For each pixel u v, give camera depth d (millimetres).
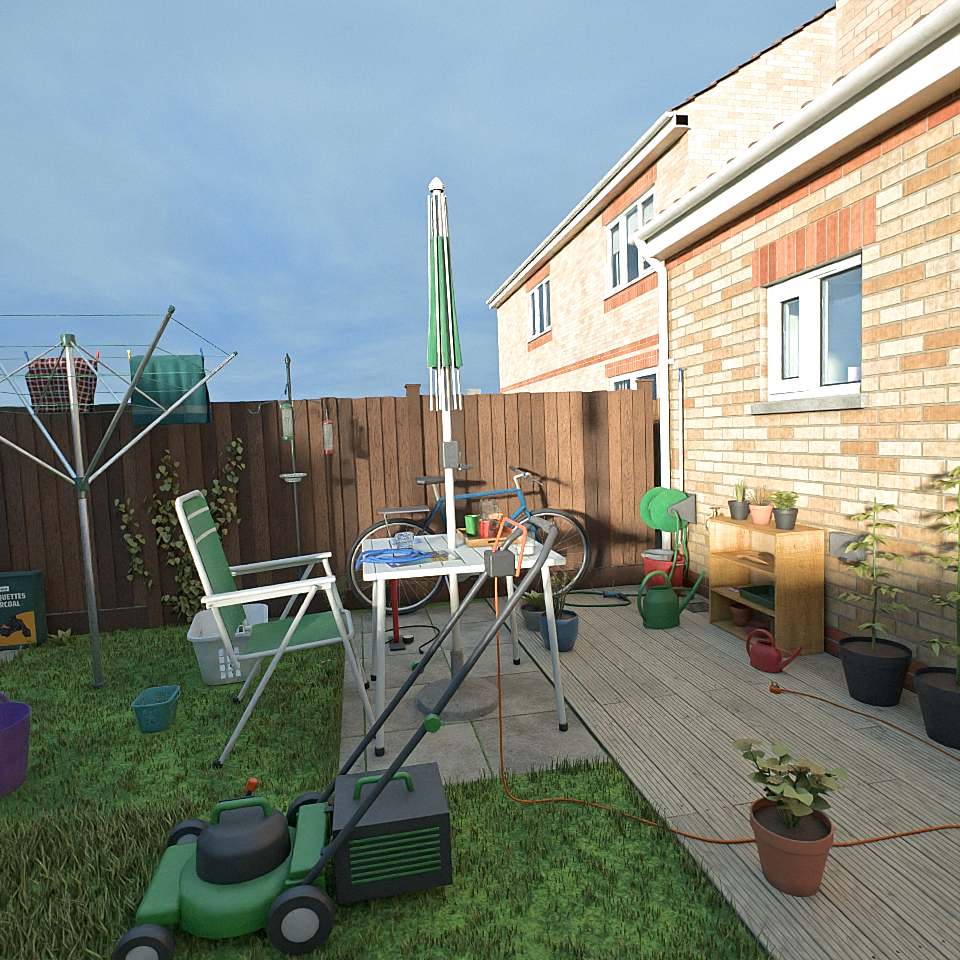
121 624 4105
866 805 1944
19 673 3409
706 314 4167
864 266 2871
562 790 2097
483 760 2304
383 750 2367
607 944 1464
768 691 2795
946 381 2504
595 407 4650
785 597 3159
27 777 2317
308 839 1633
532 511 4256
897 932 1461
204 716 2777
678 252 4477
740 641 3450
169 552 4117
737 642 3436
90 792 2199
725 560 3582
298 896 1446
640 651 3357
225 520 4200
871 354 2859
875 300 2821
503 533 3057
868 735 2373
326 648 3617
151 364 3676
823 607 3206
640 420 4718
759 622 3571
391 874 1579
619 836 1849
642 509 4545
